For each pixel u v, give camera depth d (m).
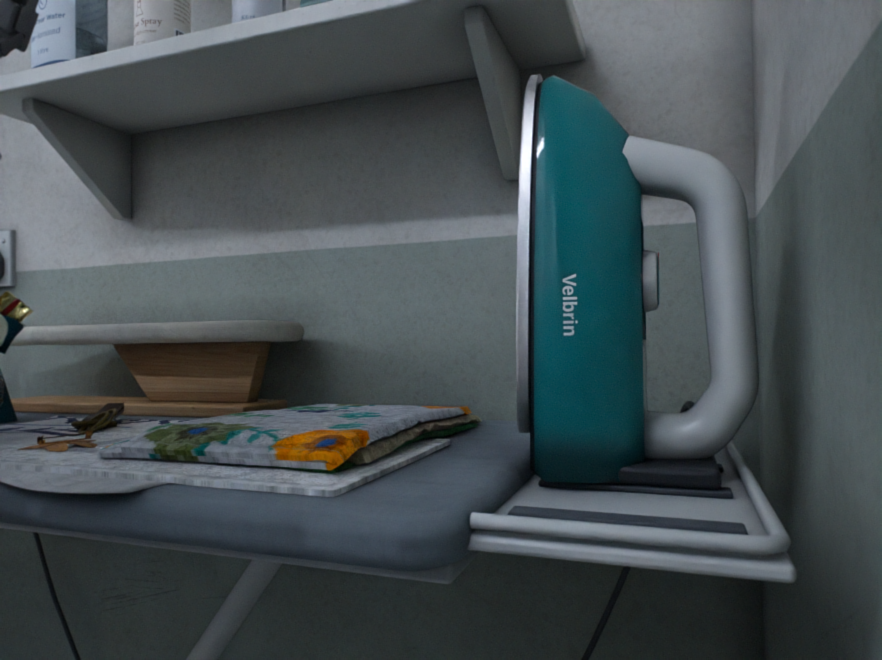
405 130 0.752
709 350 0.415
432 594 0.735
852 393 0.289
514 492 0.391
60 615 0.894
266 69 0.689
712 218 0.406
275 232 0.814
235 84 0.727
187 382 0.757
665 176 0.414
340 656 0.776
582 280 0.400
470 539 0.307
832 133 0.316
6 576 0.978
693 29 0.643
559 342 0.399
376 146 0.765
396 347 0.754
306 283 0.797
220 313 0.843
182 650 0.859
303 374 0.798
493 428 0.590
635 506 0.357
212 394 0.745
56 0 0.766
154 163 0.884
